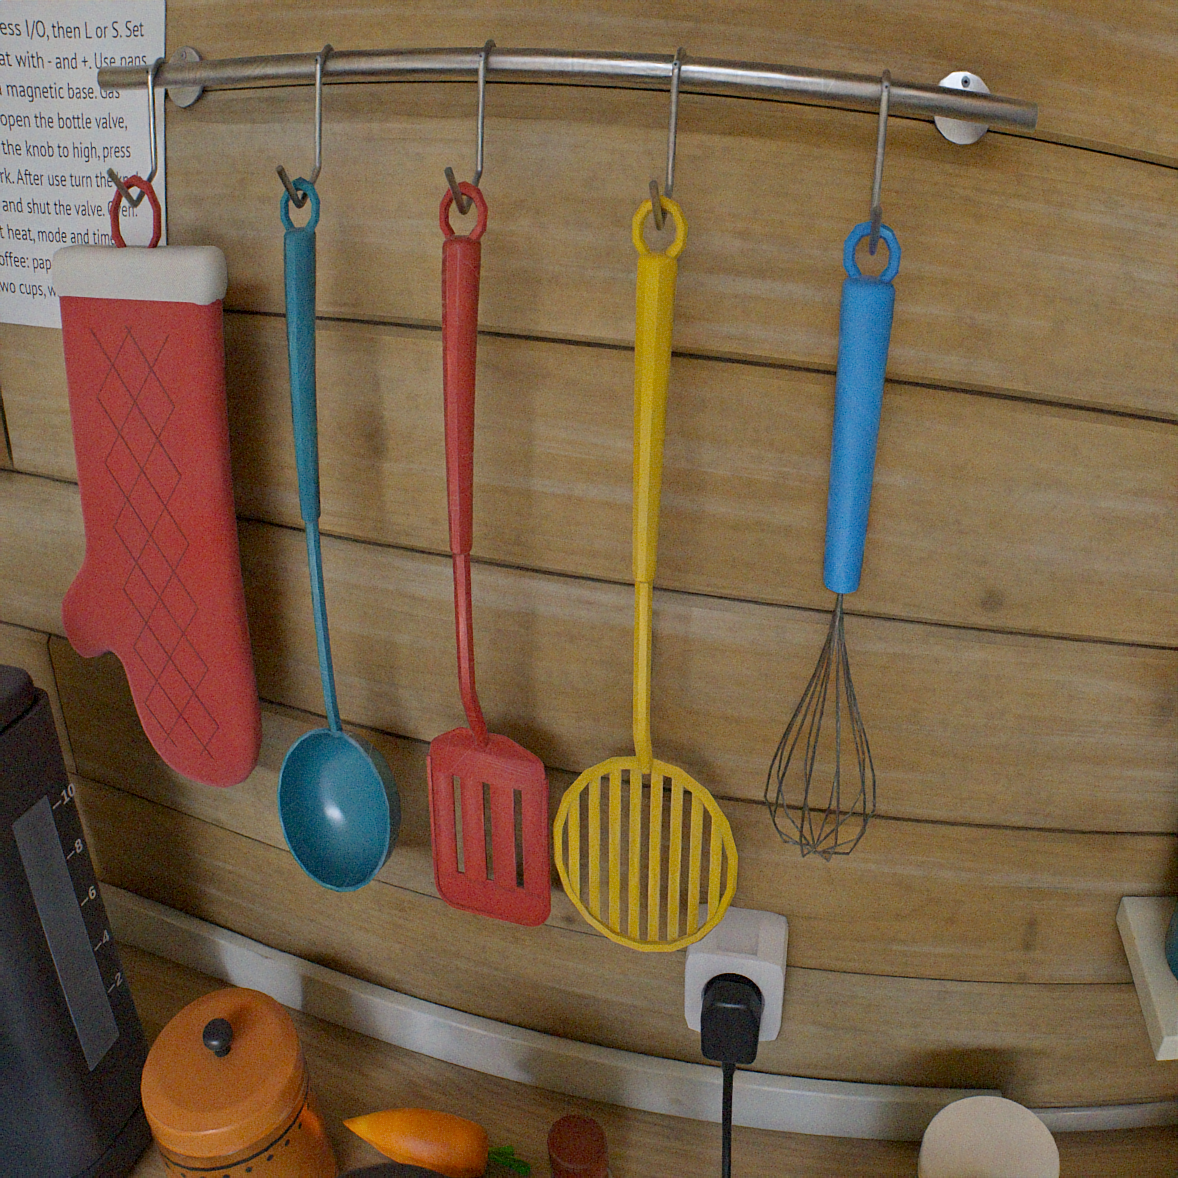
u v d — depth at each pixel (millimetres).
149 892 619
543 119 455
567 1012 618
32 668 562
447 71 401
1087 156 455
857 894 577
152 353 408
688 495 507
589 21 440
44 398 500
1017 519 507
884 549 513
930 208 464
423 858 584
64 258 393
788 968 601
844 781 554
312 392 423
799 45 443
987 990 601
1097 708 538
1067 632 524
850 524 426
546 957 603
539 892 501
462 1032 610
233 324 485
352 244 473
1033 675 532
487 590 526
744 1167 593
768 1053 621
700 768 554
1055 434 493
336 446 504
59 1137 424
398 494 511
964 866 570
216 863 602
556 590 525
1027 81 444
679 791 486
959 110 402
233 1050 445
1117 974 596
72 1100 425
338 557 524
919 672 533
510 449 502
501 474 506
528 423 498
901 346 483
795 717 478
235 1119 411
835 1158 609
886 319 402
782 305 479
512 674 541
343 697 551
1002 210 463
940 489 503
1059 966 594
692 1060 626
